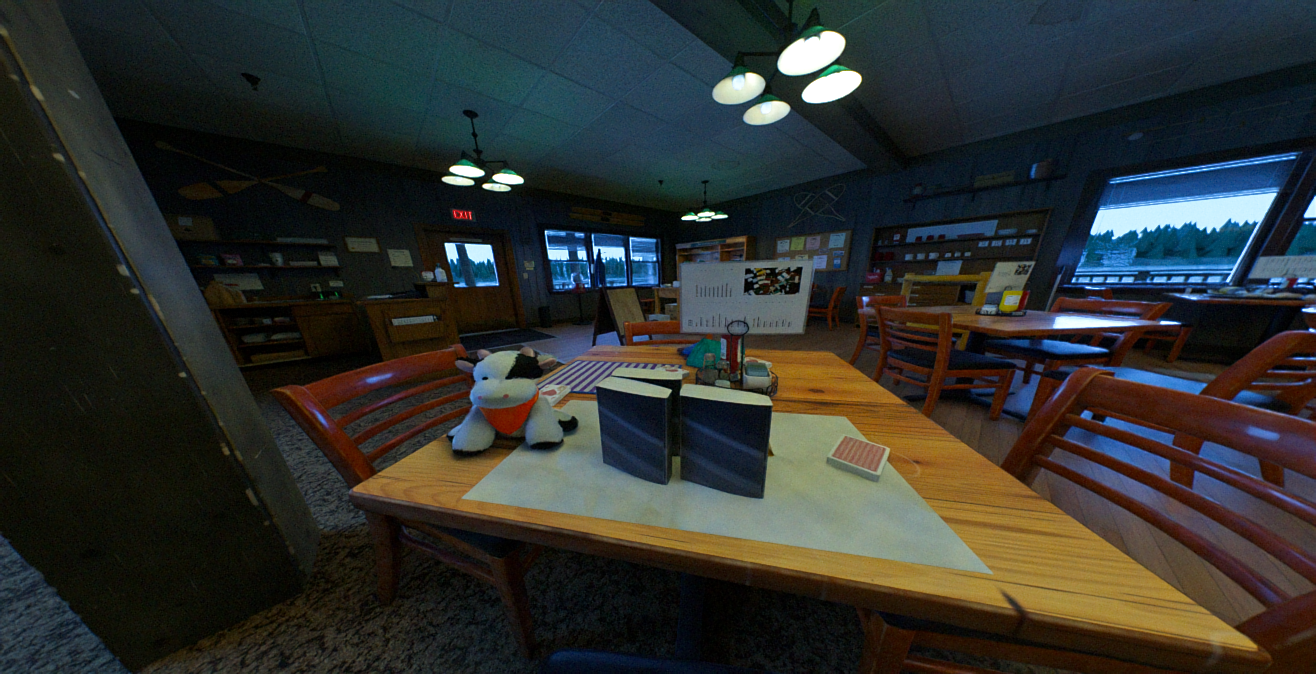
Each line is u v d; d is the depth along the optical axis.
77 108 0.578
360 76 2.137
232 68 2.027
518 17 1.688
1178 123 2.629
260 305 2.903
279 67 2.029
